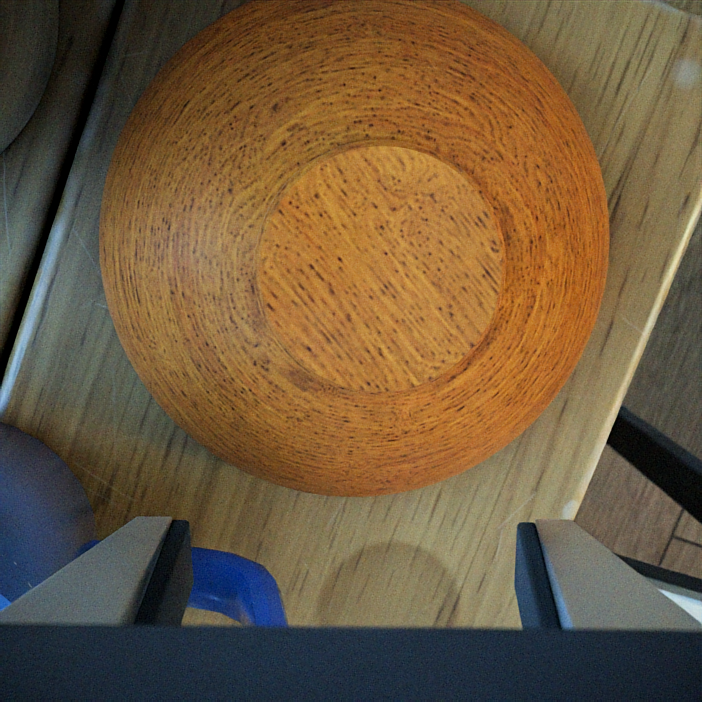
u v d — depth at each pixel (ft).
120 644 0.190
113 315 0.789
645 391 4.086
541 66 0.775
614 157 0.853
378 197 0.664
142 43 0.803
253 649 0.188
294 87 0.687
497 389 0.735
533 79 0.744
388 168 0.661
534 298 0.718
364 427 0.723
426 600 0.909
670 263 0.874
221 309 0.697
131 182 0.736
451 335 0.685
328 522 0.887
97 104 0.810
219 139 0.692
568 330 0.757
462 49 0.717
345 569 0.896
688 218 0.869
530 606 0.348
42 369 0.841
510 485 0.897
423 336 0.684
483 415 0.746
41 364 0.840
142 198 0.724
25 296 0.860
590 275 0.763
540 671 0.182
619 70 0.841
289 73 0.692
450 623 0.915
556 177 0.724
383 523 0.892
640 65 0.842
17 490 0.686
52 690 0.178
